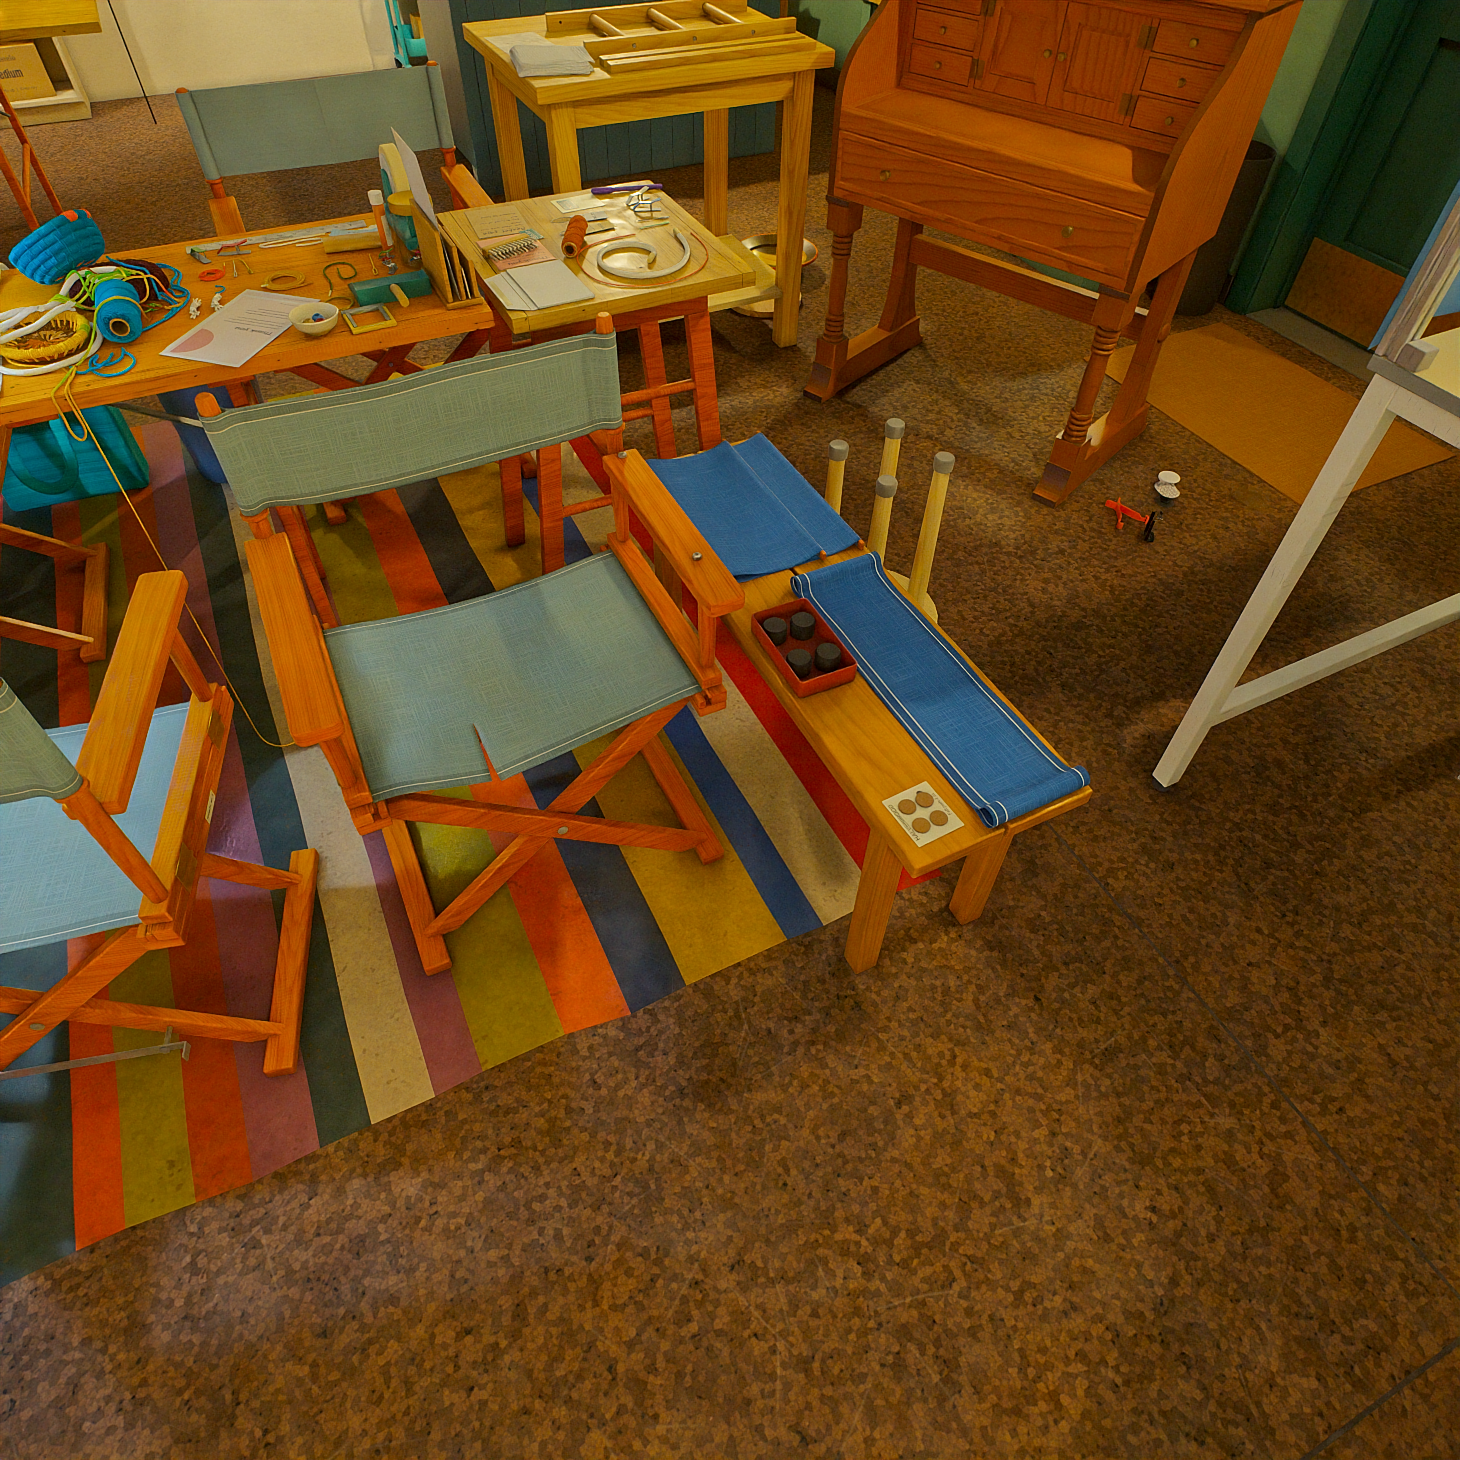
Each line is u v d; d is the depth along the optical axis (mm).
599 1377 1227
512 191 2870
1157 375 2966
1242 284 3212
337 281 1622
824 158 4233
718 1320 1270
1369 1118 1458
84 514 2431
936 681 1436
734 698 2029
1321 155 2902
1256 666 2114
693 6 2663
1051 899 1709
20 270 1537
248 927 1652
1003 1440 1188
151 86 4689
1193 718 1729
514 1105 1455
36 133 4324
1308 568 2347
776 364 2993
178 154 4167
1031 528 2442
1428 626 1902
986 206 2214
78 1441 1176
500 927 1658
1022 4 2157
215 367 1430
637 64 2320
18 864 1231
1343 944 1656
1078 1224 1354
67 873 1216
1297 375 2976
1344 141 2904
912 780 1311
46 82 4325
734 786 1871
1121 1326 1271
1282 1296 1297
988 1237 1341
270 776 1874
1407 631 1872
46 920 1173
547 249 1767
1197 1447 1186
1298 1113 1461
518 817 1463
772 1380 1227
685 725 1976
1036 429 2757
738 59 2403
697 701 1419
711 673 1411
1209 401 2865
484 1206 1360
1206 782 1893
